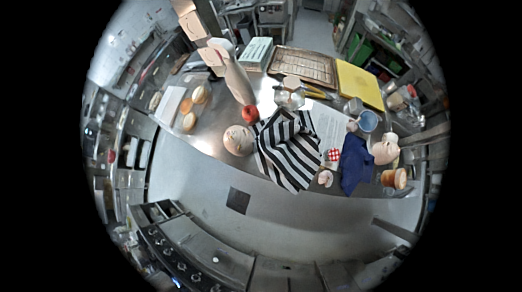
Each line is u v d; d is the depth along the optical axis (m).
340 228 0.817
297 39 1.879
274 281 0.422
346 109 0.379
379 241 0.508
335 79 0.414
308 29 2.025
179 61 0.678
